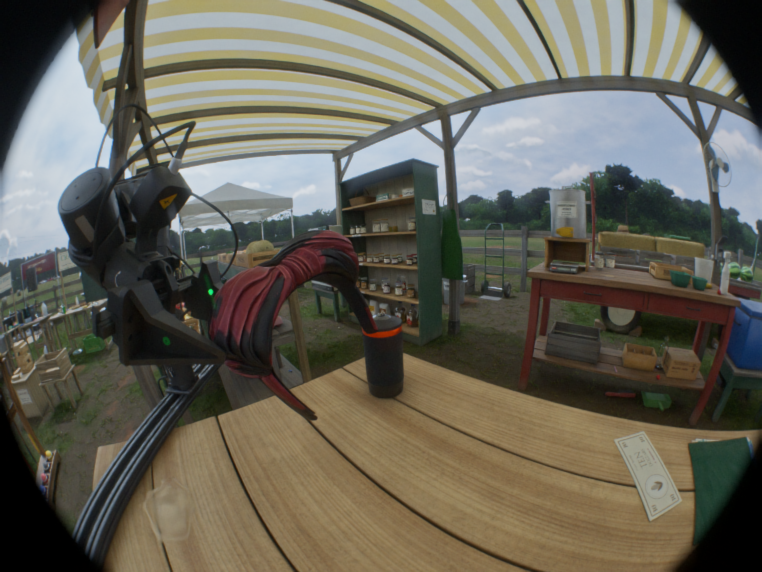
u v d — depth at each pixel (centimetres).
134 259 13.5
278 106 179.3
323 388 44.2
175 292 16.3
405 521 18.1
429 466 25.6
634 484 12.2
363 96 197.0
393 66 146.8
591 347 130.4
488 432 30.0
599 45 69.8
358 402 39.9
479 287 490.9
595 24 50.5
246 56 94.2
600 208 4007.2
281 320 163.4
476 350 231.9
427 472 24.7
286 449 28.4
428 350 241.7
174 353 13.3
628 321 199.4
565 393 143.3
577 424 26.5
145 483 14.3
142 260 13.8
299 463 26.2
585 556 7.5
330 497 21.3
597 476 16.6
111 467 11.8
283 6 61.2
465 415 34.5
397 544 15.3
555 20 65.3
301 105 192.9
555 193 141.6
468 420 33.2
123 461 14.4
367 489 22.7
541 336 187.2
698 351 82.3
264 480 22.4
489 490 20.5
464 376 45.5
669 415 75.5
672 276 81.3
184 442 24.9
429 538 15.7
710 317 53.2
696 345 79.7
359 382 46.2
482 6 71.0
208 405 147.4
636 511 8.6
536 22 72.2
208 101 125.5
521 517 15.7
